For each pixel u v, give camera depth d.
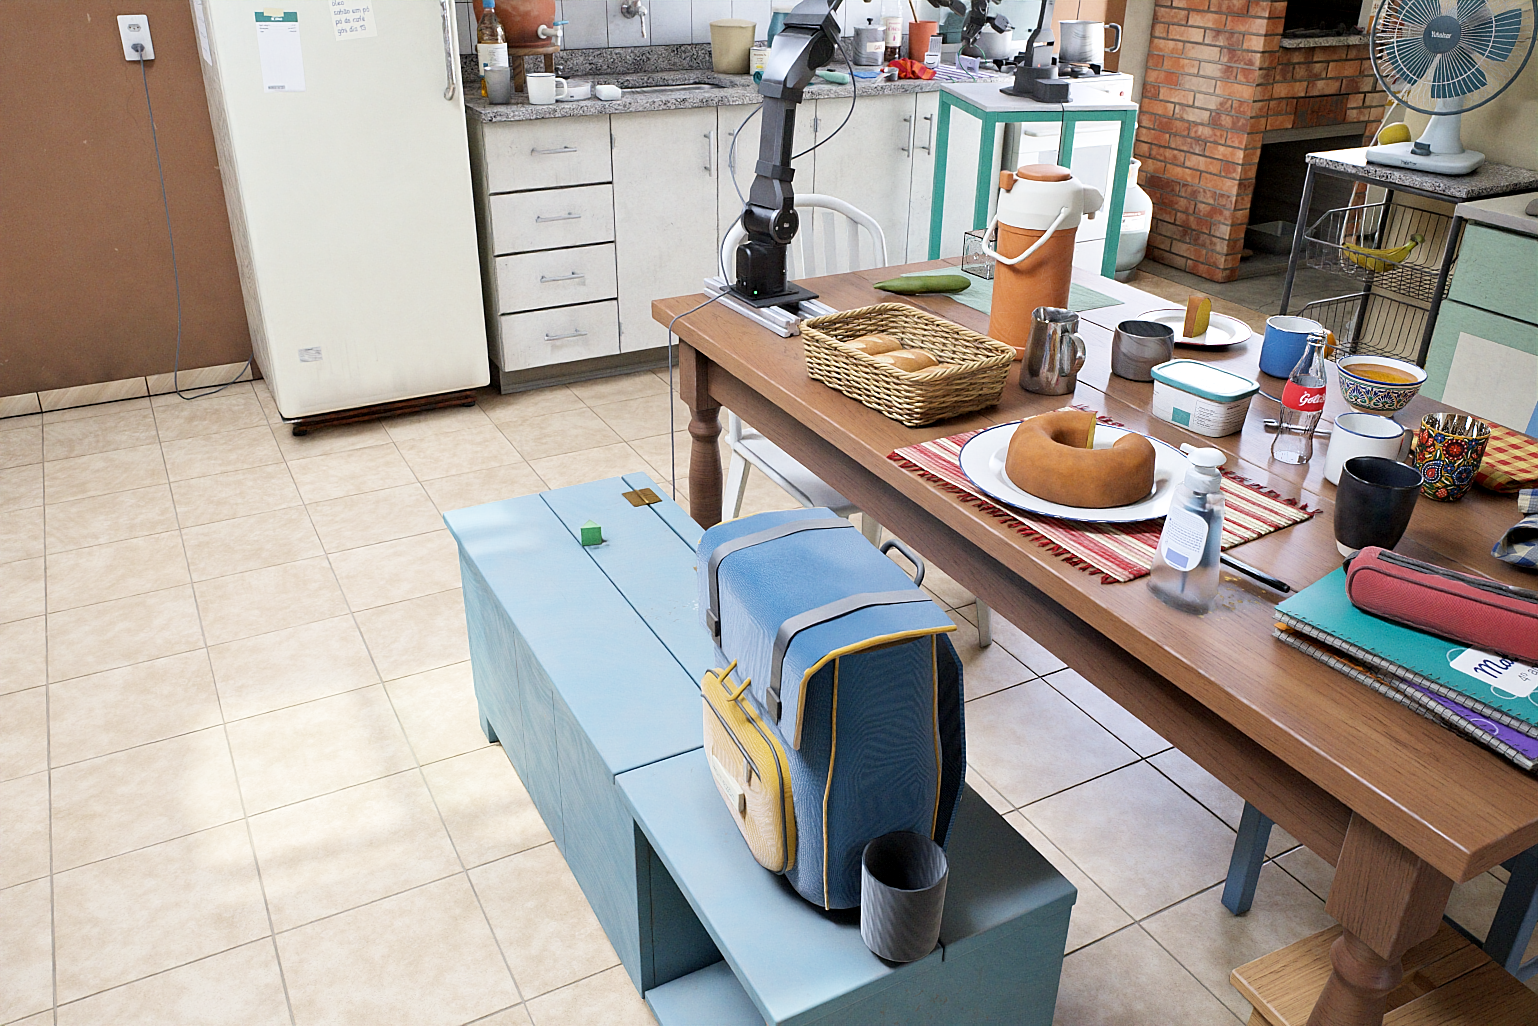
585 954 1.830
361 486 3.249
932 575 2.863
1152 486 1.492
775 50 1.987
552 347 3.779
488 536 2.039
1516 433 1.670
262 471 3.323
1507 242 2.524
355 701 2.391
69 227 3.512
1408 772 1.031
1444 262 2.710
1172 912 1.920
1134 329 1.899
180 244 3.671
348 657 2.527
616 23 4.024
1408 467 1.345
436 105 3.264
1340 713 1.105
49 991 1.752
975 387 1.704
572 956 1.826
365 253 3.331
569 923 1.885
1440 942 1.476
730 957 1.249
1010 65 4.411
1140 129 5.268
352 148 3.207
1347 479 1.330
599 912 1.780
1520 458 1.595
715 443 2.257
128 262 3.623
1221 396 1.630
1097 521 1.390
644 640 1.763
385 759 2.233
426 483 3.269
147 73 3.451
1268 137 4.857
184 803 2.118
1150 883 1.977
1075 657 1.414
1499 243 2.539
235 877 1.961
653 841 1.404
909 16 4.531
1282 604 1.197
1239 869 1.886
